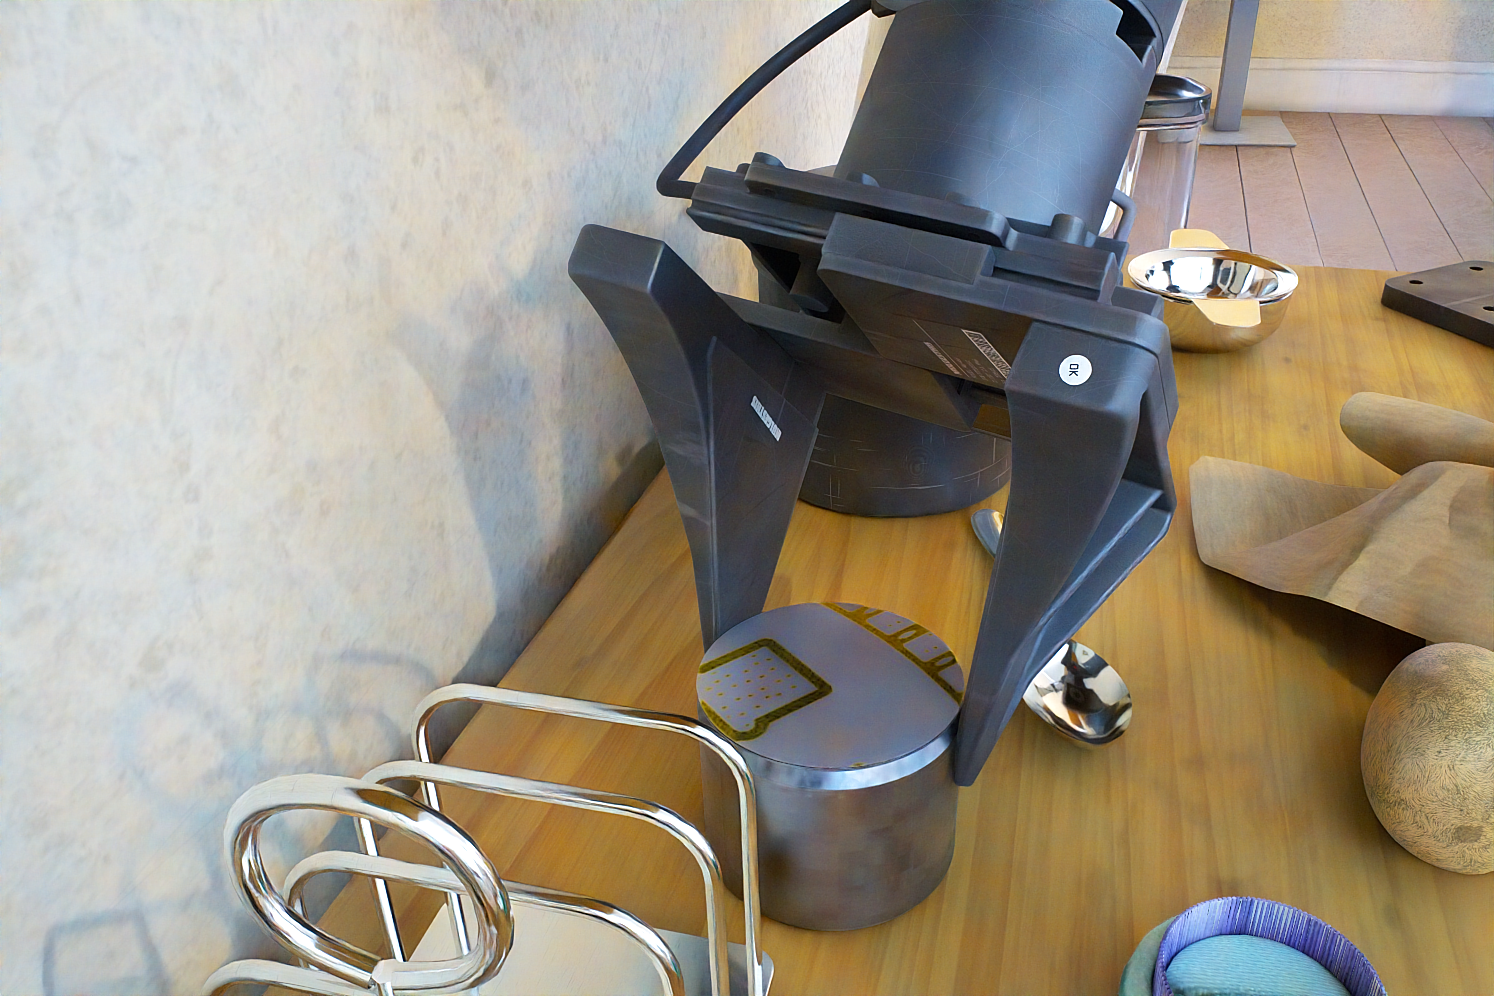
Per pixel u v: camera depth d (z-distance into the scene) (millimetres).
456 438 379
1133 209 366
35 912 243
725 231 242
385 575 350
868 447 424
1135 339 196
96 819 256
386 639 354
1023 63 240
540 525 444
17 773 235
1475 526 321
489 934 163
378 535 344
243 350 282
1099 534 266
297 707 317
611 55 456
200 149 262
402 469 352
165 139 252
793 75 692
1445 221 3431
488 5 368
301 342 302
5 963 237
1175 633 374
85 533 244
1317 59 4519
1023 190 239
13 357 223
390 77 325
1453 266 612
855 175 230
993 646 255
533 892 194
